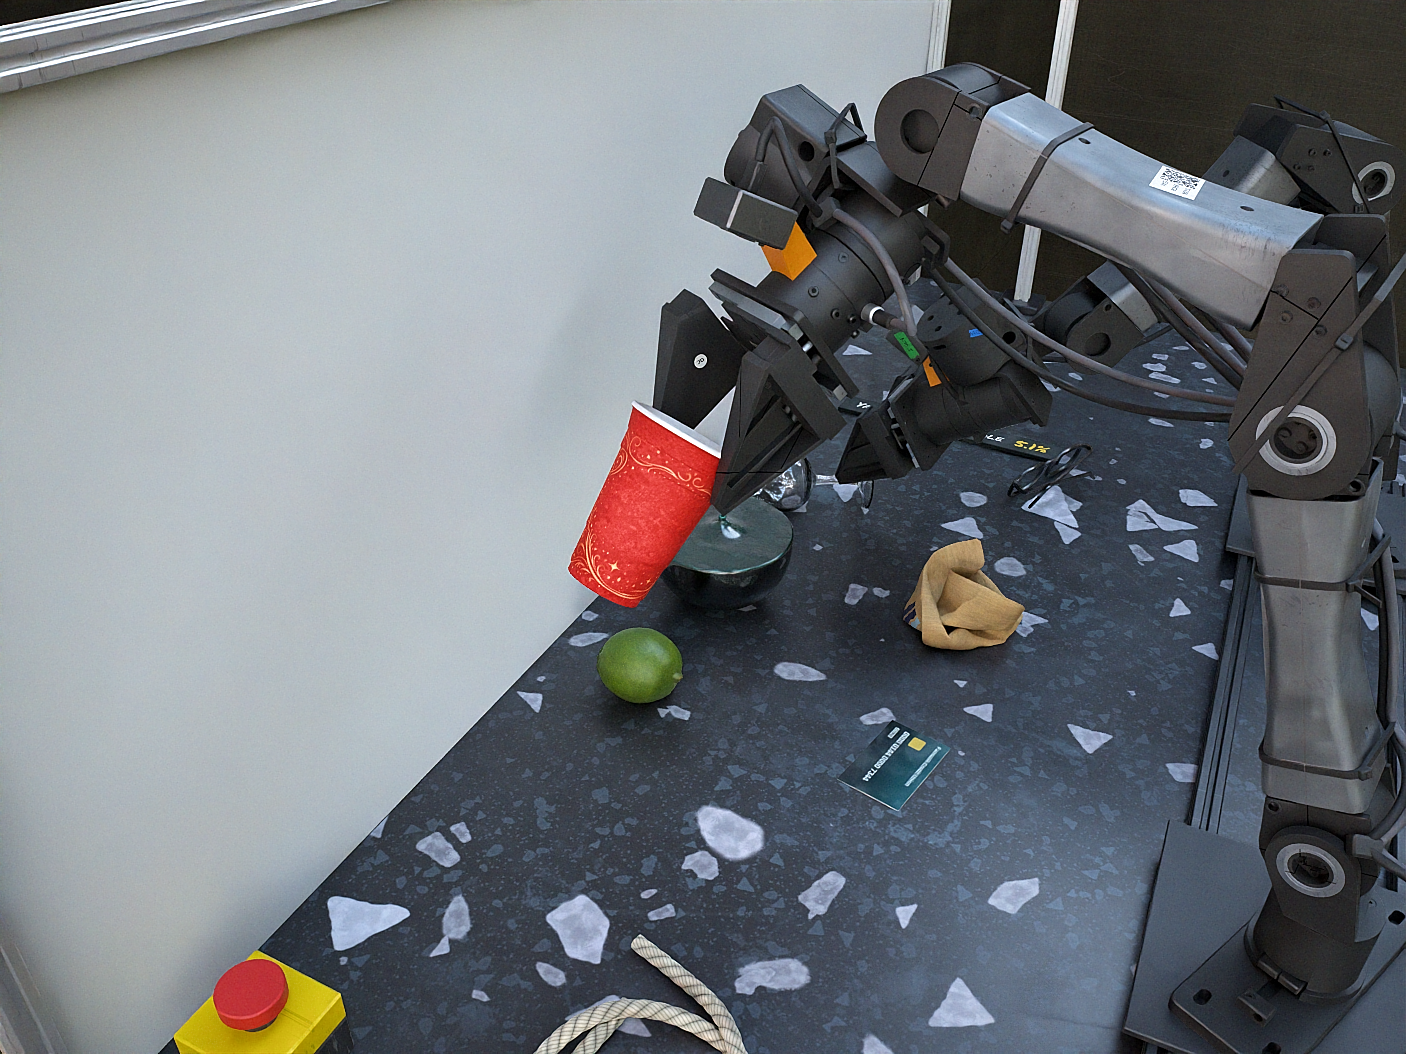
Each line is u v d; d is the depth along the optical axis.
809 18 1.223
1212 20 2.911
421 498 0.816
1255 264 0.554
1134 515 1.245
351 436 0.732
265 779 0.738
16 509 0.531
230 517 0.655
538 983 0.756
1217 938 0.758
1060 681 1.016
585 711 0.977
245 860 0.739
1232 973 0.724
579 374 0.973
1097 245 0.601
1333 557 0.591
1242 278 0.560
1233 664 1.011
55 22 0.481
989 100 0.639
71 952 0.625
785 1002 0.747
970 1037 0.727
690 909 0.808
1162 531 1.219
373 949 0.776
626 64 0.916
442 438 0.821
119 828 0.636
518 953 0.776
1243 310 0.567
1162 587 1.135
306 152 0.638
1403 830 0.845
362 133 0.673
